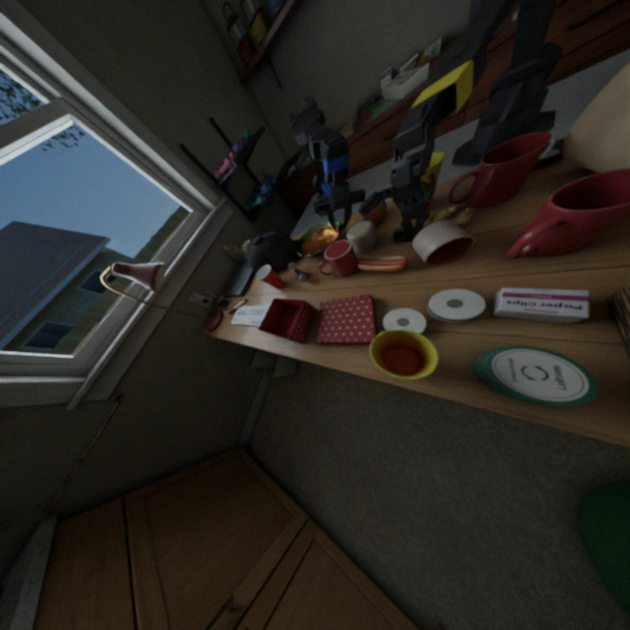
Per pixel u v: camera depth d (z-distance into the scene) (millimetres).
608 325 197
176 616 406
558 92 444
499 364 200
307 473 890
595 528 420
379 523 668
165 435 771
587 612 413
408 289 355
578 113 390
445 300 286
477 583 504
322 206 464
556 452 531
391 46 819
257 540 600
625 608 374
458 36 747
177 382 803
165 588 444
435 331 292
